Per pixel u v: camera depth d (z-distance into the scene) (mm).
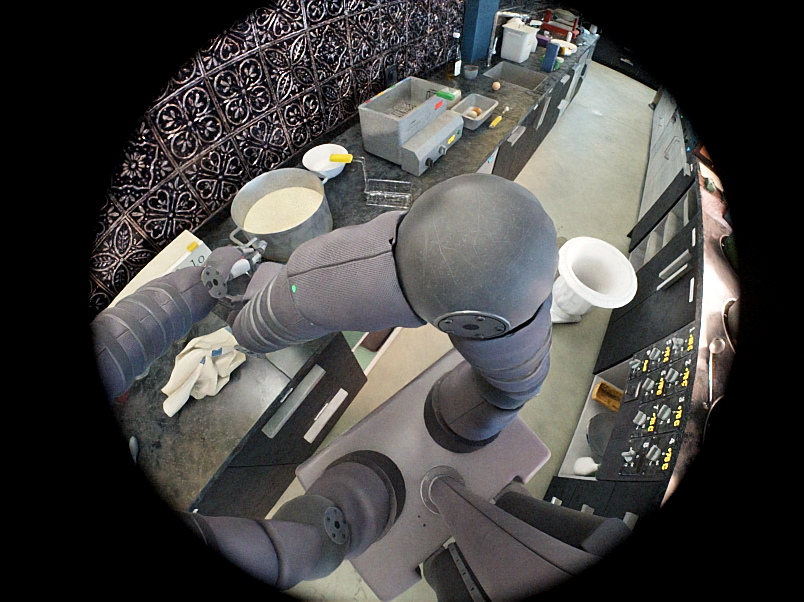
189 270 349
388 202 1064
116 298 713
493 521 182
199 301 337
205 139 803
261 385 722
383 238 165
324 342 791
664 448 713
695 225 1164
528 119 1659
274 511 1261
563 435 1467
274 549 251
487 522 185
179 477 594
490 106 1398
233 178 962
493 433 502
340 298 181
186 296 317
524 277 133
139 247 778
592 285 1647
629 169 2682
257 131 945
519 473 539
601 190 2481
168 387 675
